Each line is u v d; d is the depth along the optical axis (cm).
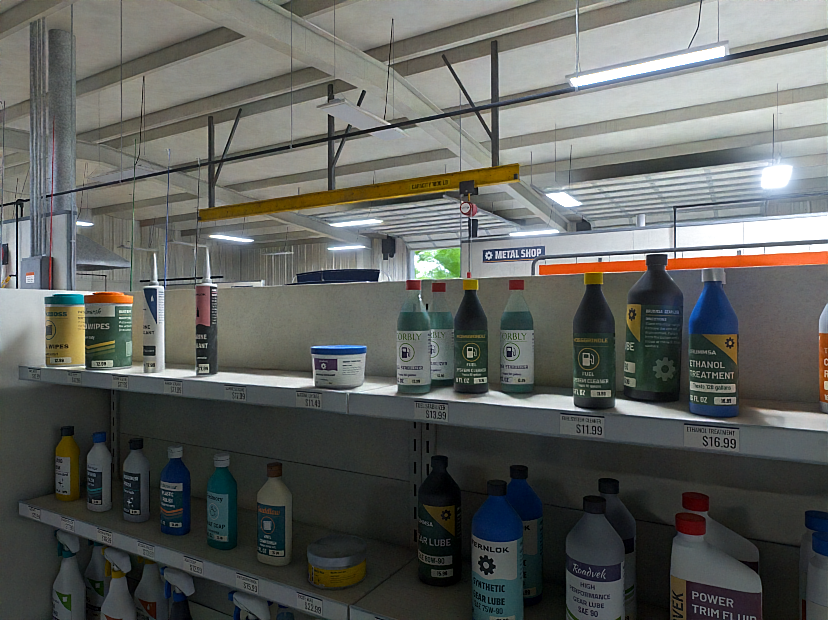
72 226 537.4
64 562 158.7
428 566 108.1
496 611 90.7
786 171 762.4
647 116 872.0
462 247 766.3
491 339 116.5
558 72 743.1
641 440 75.8
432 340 109.2
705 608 76.4
